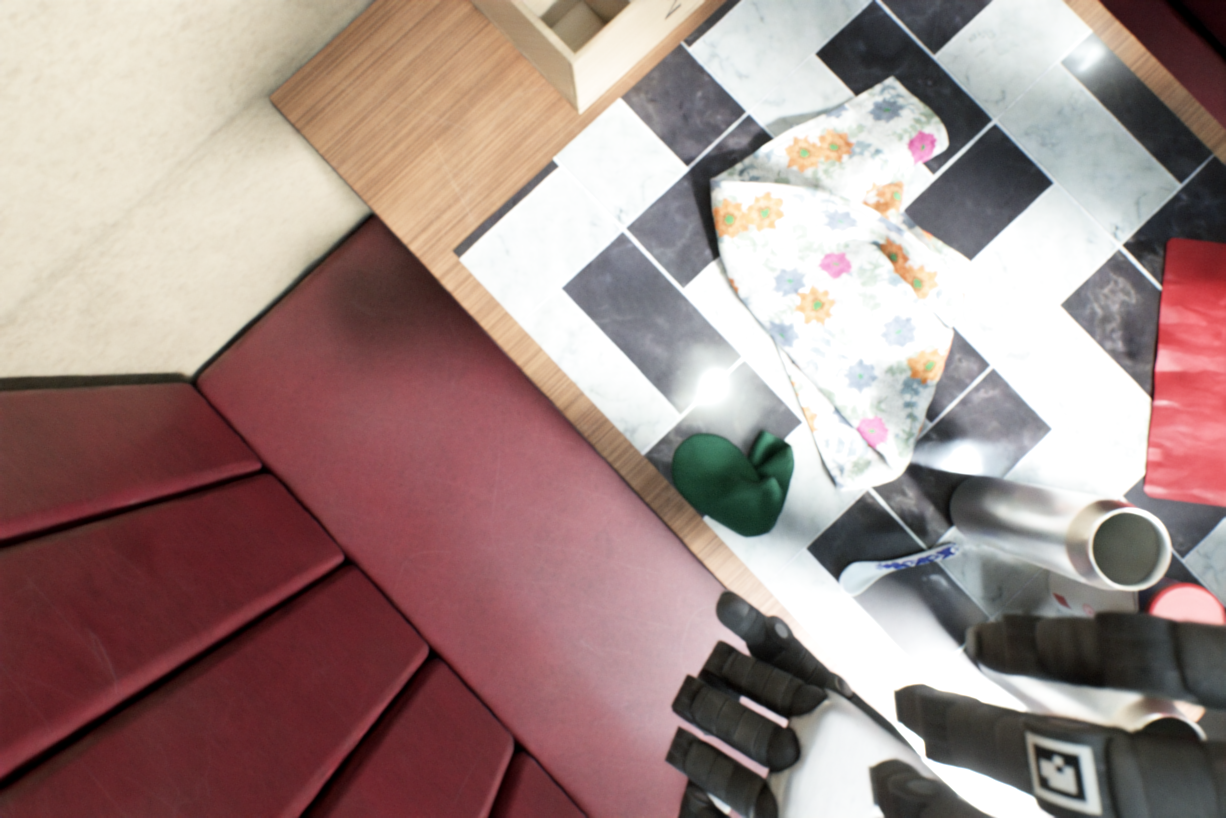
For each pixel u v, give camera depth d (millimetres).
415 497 847
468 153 586
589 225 581
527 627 840
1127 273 579
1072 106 585
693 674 838
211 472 737
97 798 419
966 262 566
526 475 848
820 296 539
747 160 577
